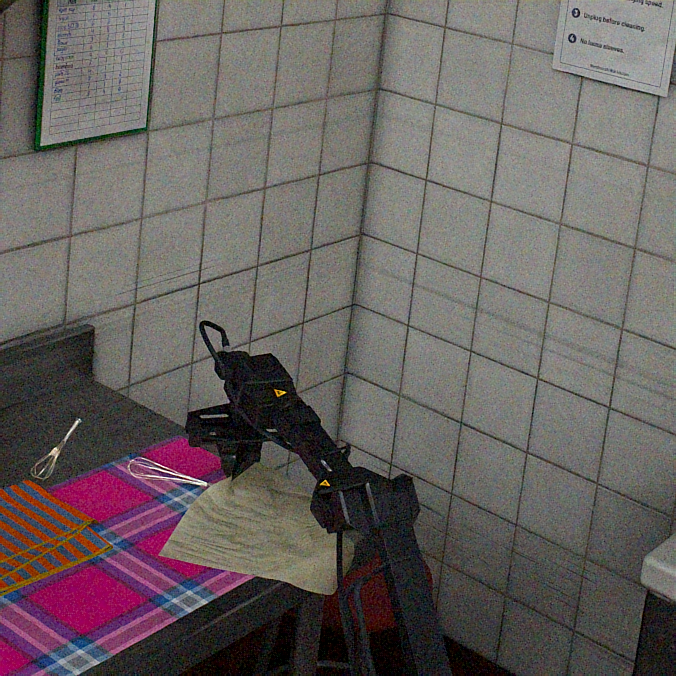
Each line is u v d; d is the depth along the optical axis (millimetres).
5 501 1937
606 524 2614
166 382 2535
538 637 2737
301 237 2745
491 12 2650
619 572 2607
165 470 2049
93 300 2348
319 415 2927
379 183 2862
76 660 1633
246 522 1958
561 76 2571
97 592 1764
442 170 2760
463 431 2797
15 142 2145
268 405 1802
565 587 2686
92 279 2335
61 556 1828
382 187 2858
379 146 2852
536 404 2682
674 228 2462
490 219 2702
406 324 2858
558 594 2697
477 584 2816
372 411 2939
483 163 2698
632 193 2506
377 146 2855
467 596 2835
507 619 2779
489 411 2752
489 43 2660
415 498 1639
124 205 2354
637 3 2440
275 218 2670
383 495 1602
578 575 2664
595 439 2609
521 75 2624
